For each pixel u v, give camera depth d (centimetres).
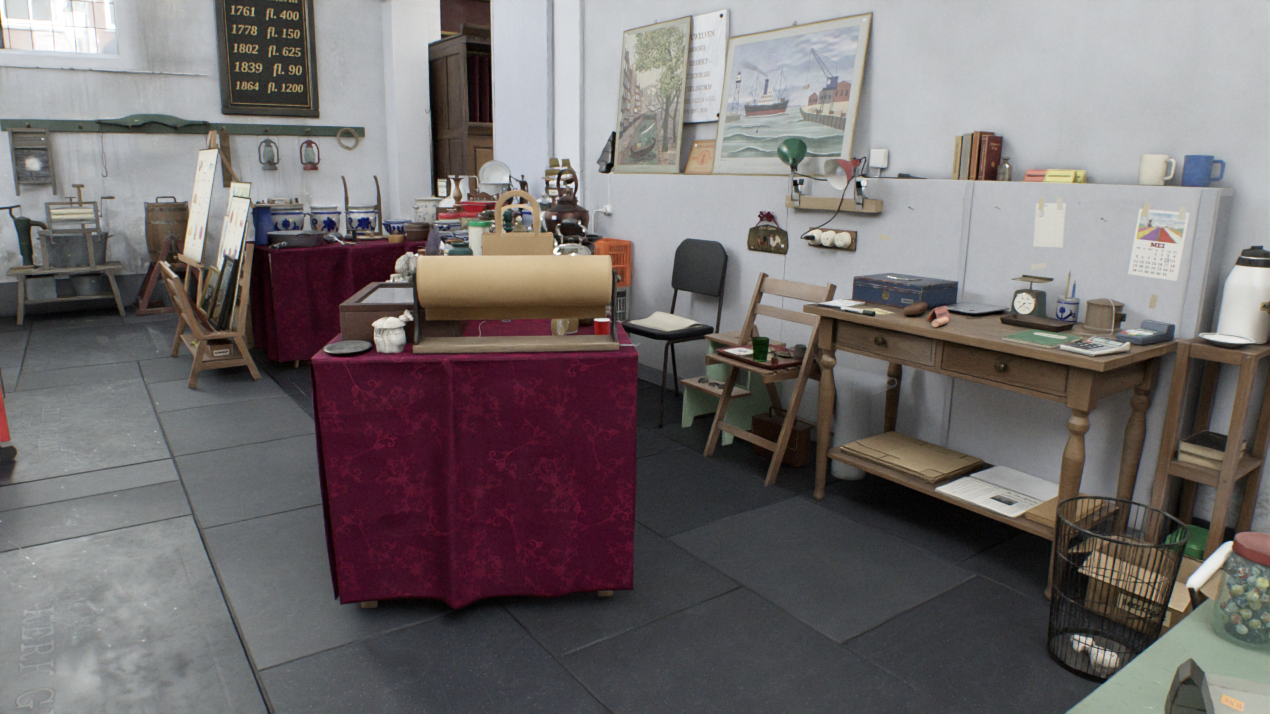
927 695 191.2
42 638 206.3
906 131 326.8
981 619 224.1
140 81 690.0
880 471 282.6
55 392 439.2
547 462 213.8
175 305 519.8
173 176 720.2
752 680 196.6
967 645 211.5
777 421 347.7
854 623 222.2
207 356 464.4
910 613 227.4
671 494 311.8
